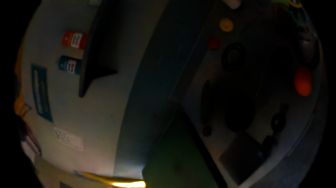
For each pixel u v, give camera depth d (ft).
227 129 1.295
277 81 0.823
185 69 2.059
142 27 1.572
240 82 1.282
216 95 1.606
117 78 1.855
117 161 2.978
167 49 1.852
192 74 2.143
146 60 1.850
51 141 1.958
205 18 1.716
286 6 0.463
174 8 1.527
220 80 1.596
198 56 1.998
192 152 1.629
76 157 2.531
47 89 1.391
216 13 1.654
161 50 1.835
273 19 0.804
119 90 1.967
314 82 0.353
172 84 2.191
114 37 1.522
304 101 0.481
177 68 2.063
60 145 2.133
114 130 2.360
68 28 1.127
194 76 2.177
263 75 0.996
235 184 0.879
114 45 1.583
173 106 2.445
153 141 2.837
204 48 1.950
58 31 1.046
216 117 1.508
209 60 1.894
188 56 2.004
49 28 0.889
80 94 1.193
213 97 1.650
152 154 2.828
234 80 1.373
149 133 2.656
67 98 1.685
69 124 1.947
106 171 3.218
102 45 1.518
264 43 0.989
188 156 1.675
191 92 2.153
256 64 1.096
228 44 1.554
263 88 0.979
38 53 0.962
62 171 2.754
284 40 0.712
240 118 1.090
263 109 0.934
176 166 1.848
